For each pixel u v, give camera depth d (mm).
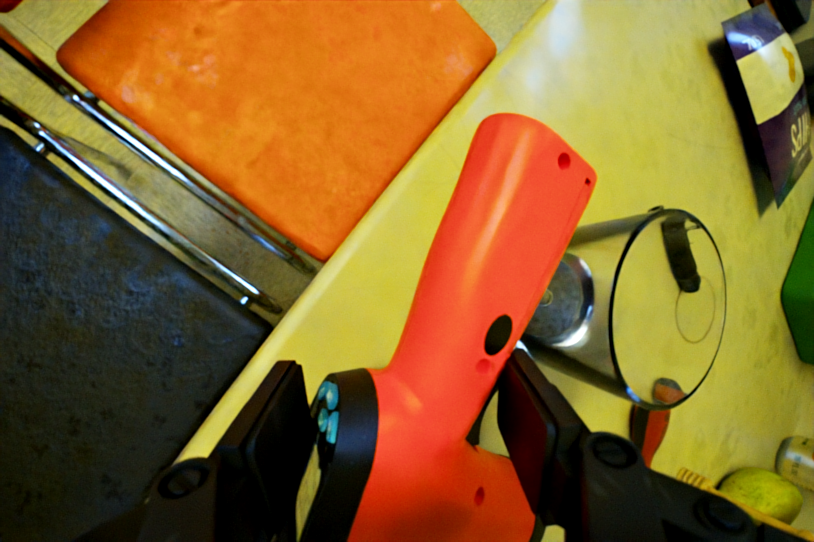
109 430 341
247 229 425
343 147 427
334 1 413
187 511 52
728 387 319
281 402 84
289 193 405
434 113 472
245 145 384
